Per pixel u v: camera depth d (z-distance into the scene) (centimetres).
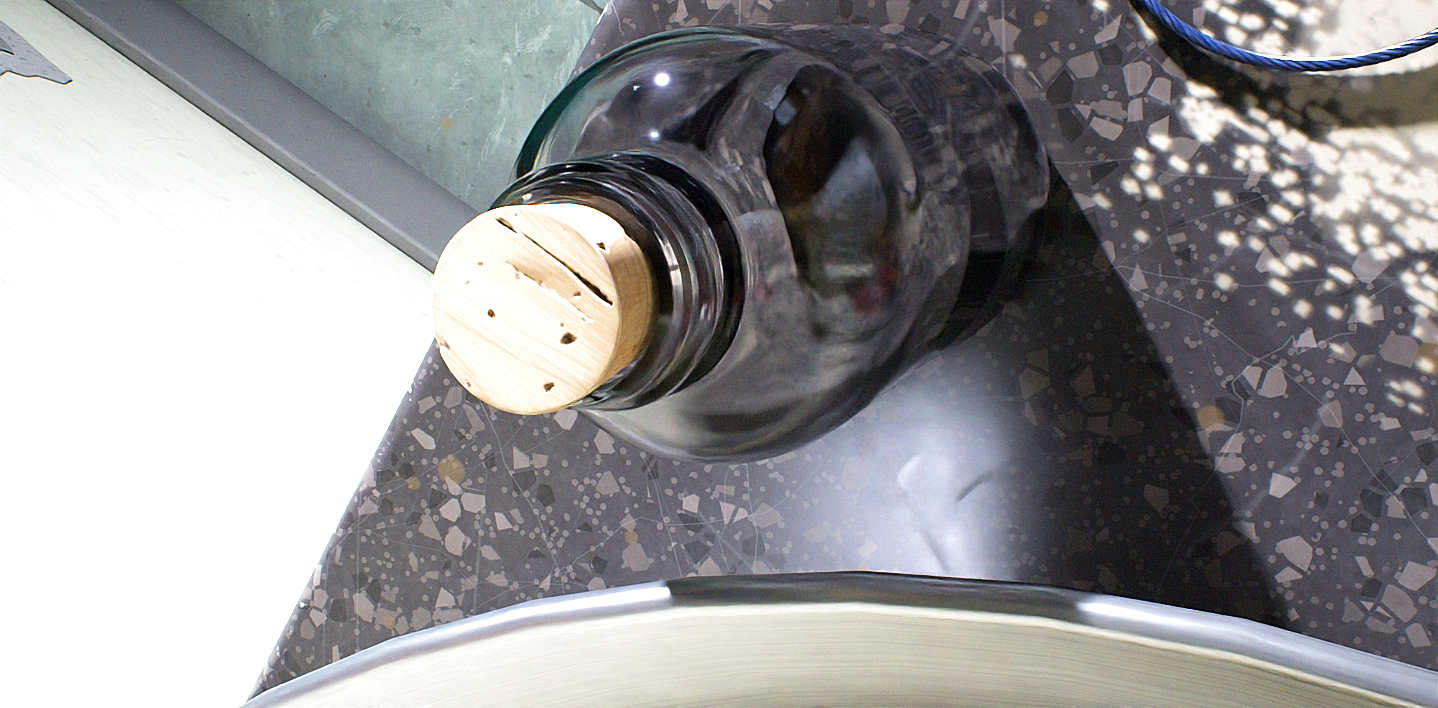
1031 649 17.0
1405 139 20.6
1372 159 20.7
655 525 24.7
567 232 13.3
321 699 19.3
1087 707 18.4
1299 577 21.9
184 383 83.2
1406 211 20.8
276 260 99.0
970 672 18.1
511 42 114.4
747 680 19.2
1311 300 21.3
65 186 94.1
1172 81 21.4
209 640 68.3
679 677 19.2
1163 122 21.5
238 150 109.3
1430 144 20.5
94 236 91.0
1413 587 21.4
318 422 86.3
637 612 17.8
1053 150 22.0
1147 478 22.3
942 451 23.1
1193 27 21.2
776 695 19.7
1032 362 22.5
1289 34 20.9
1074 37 21.7
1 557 66.4
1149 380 22.1
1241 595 22.1
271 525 76.9
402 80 117.5
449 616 26.1
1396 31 20.4
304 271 99.6
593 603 18.0
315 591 26.9
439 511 25.9
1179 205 21.6
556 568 25.4
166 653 66.4
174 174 101.9
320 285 99.1
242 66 118.1
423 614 26.2
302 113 116.3
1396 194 20.7
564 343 13.4
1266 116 21.1
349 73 118.8
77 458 74.1
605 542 25.0
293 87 119.5
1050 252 22.2
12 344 78.9
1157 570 22.4
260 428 83.2
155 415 79.7
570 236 13.2
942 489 23.2
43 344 80.1
